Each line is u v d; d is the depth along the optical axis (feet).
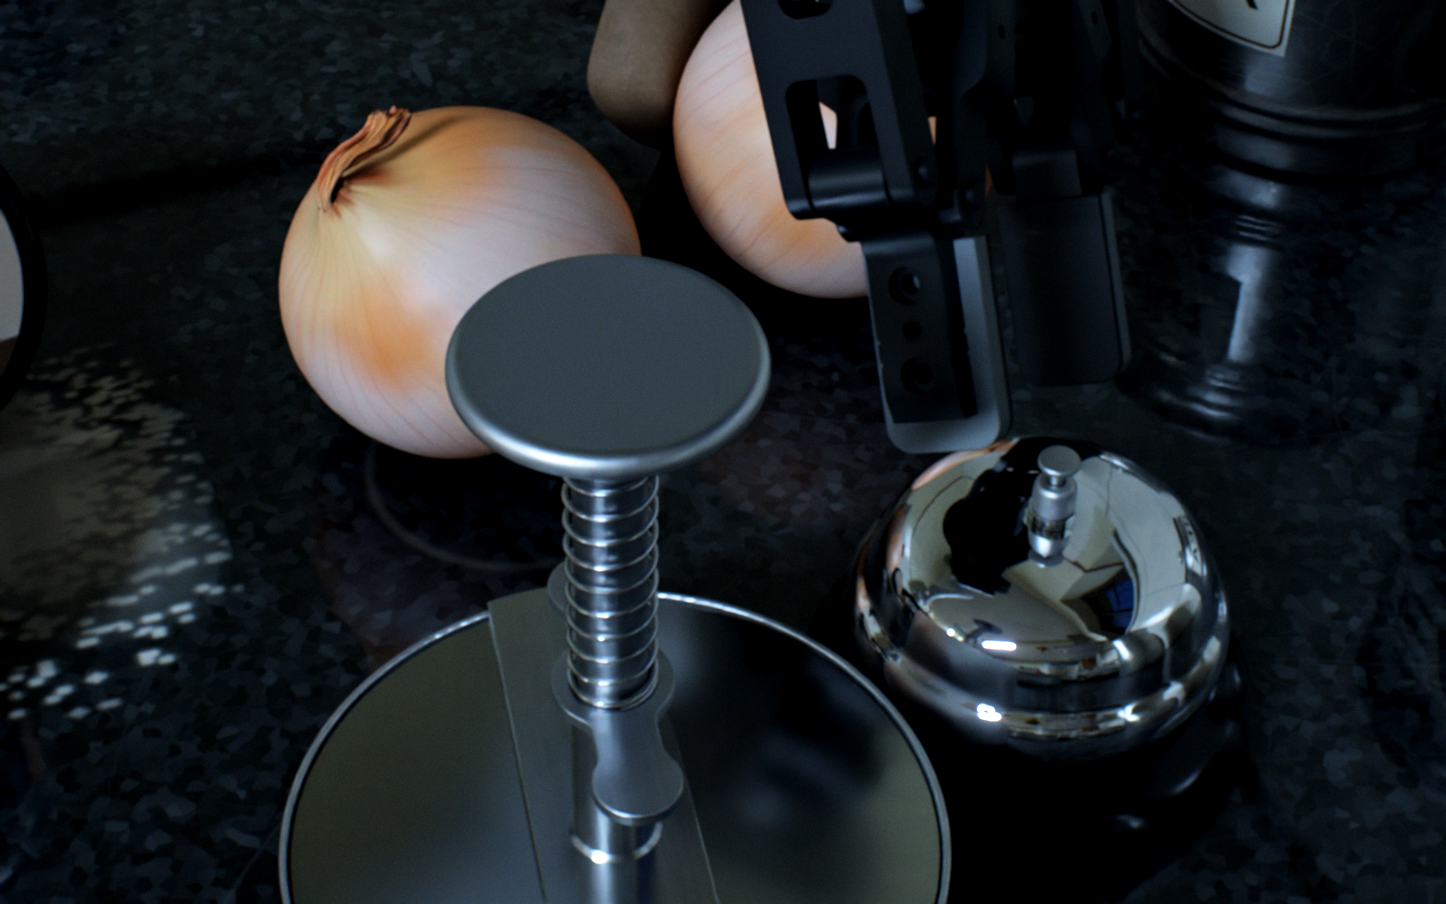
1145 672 1.430
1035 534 1.469
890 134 1.319
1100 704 1.427
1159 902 1.450
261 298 1.913
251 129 2.094
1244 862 1.473
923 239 1.381
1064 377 1.600
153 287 1.924
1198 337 1.871
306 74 2.160
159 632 1.629
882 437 1.784
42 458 1.764
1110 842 1.455
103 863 1.477
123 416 1.801
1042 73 1.562
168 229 1.983
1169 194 2.016
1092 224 1.580
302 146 2.074
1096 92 1.584
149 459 1.766
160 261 1.950
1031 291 1.606
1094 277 1.583
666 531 1.708
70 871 1.471
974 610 1.436
